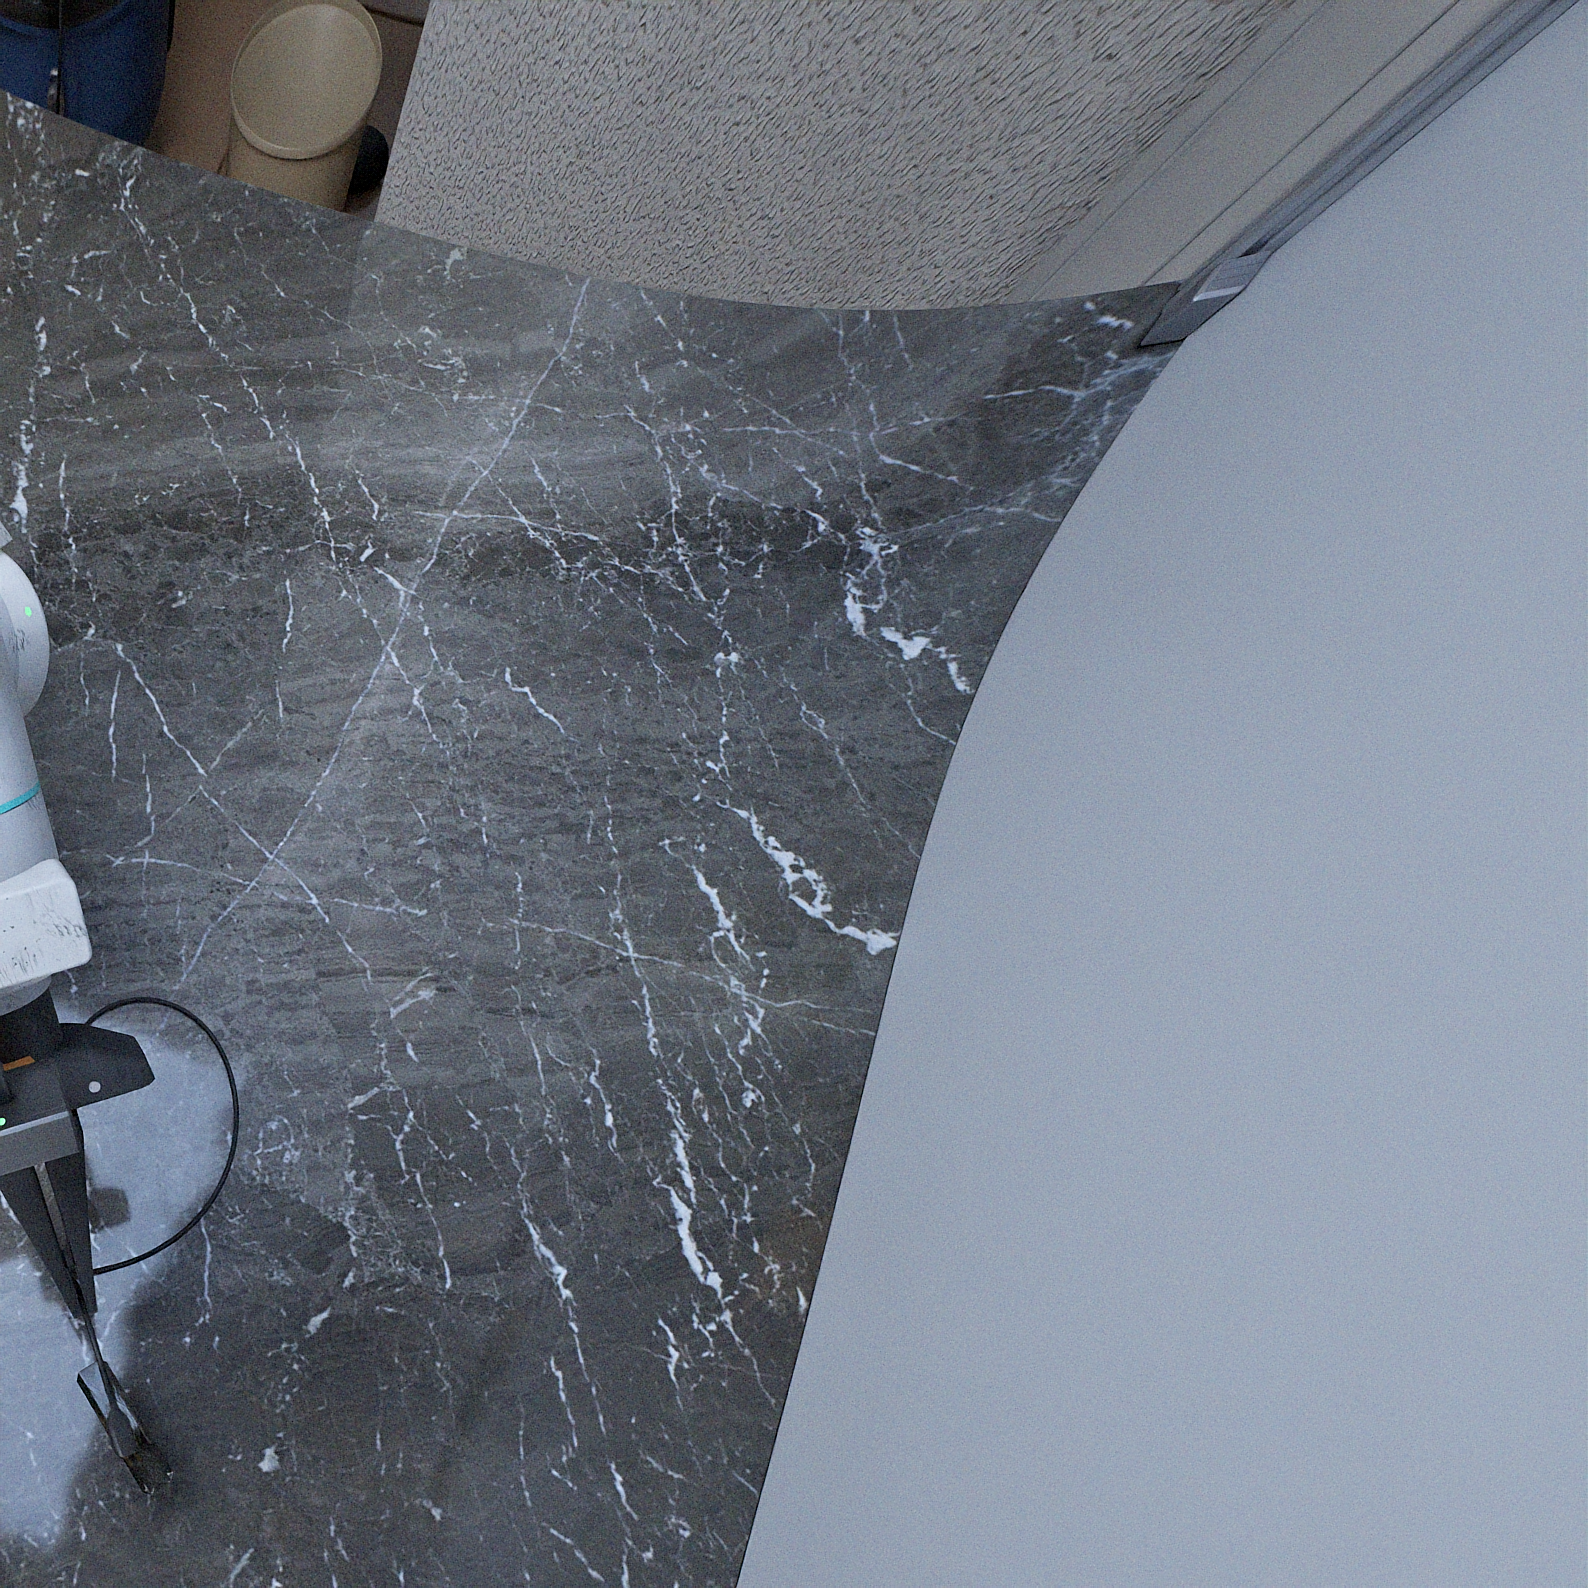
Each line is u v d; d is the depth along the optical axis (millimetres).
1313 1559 394
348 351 881
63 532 829
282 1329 654
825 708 775
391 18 2005
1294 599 603
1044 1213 509
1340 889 489
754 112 1360
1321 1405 406
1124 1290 462
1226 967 500
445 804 756
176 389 871
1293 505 648
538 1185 677
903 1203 604
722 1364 644
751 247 1431
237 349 883
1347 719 537
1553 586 524
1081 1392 458
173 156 1953
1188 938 521
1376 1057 445
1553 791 470
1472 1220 407
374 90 1598
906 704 775
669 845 744
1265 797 538
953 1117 593
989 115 1345
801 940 723
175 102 1982
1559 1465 376
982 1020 605
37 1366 650
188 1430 638
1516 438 586
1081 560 761
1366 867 489
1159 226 1190
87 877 744
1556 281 638
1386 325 697
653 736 770
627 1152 683
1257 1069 468
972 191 1378
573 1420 637
